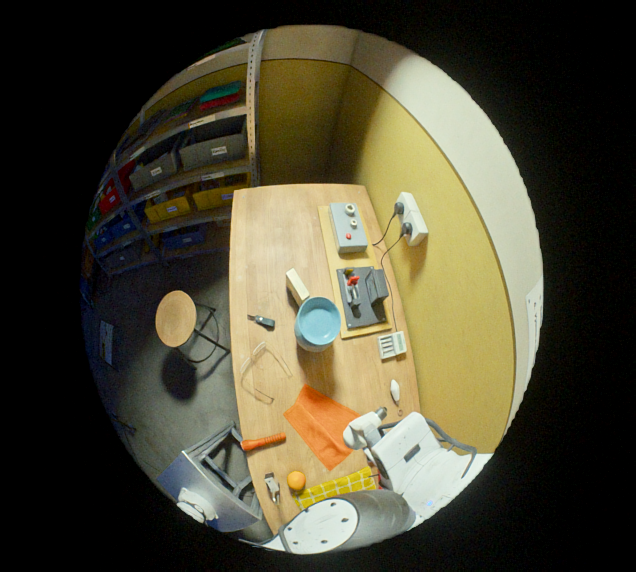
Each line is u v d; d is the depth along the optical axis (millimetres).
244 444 562
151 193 929
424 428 170
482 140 273
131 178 791
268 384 677
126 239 1166
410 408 697
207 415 1309
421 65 307
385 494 87
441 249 586
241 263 815
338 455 611
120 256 1341
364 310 788
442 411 567
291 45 650
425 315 702
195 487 439
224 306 1626
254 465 562
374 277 752
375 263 881
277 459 584
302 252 866
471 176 384
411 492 117
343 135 1250
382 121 761
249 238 858
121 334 1342
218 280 1693
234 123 1055
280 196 957
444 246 569
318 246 885
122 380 1182
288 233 889
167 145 970
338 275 824
